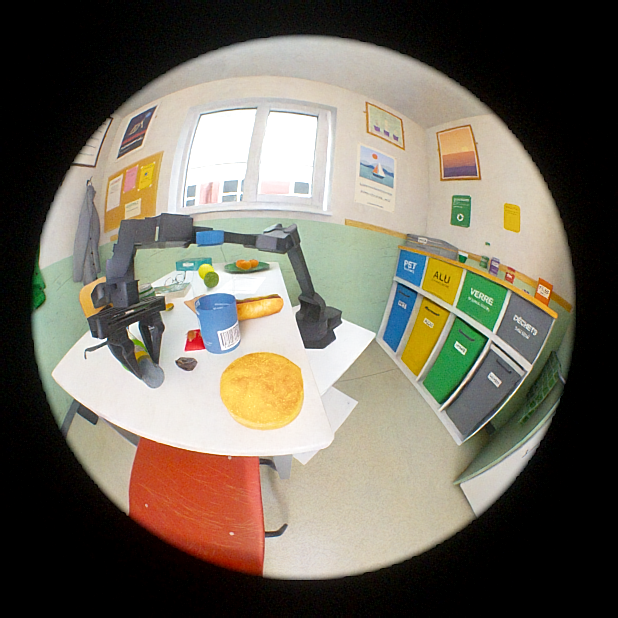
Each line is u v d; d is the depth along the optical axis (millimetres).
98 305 124
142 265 882
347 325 749
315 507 352
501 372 385
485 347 511
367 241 1199
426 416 769
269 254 1108
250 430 157
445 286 818
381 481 444
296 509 340
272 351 300
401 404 902
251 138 730
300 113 676
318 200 1037
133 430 96
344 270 1272
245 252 1066
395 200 1072
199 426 143
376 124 706
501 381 370
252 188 912
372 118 672
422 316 1063
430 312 984
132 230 118
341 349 587
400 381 1103
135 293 153
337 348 592
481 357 528
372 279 1358
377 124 706
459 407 617
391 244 1246
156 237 836
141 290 233
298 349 312
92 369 123
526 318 260
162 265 940
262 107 575
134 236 123
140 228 130
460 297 705
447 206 910
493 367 447
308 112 662
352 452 631
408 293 1210
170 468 189
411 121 657
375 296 1442
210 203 925
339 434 741
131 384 153
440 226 1053
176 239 167
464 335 663
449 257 896
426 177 983
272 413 147
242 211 938
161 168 601
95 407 74
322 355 552
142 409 128
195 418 152
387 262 1314
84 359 125
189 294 508
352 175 942
